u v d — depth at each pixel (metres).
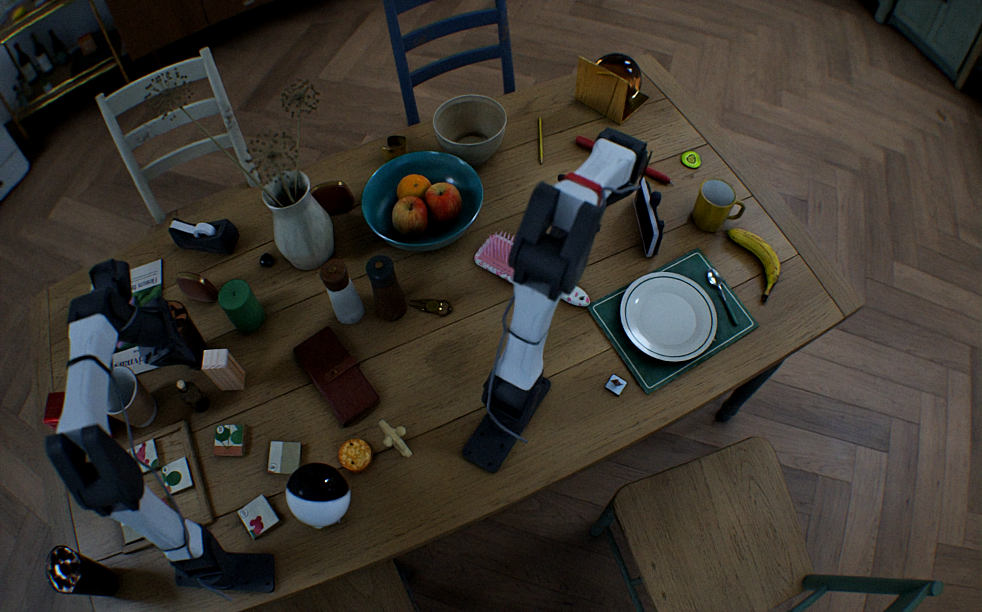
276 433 1.099
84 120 2.706
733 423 1.863
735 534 1.261
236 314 1.135
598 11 2.952
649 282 1.223
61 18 2.554
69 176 2.497
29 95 2.528
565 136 1.455
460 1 3.008
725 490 1.315
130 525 0.718
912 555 1.584
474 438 1.083
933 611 1.471
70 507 1.006
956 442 1.767
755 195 1.364
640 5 2.991
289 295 1.248
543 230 0.818
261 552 0.985
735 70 2.724
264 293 1.251
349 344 1.190
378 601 1.209
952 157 2.486
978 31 2.439
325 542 0.998
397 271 1.271
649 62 1.604
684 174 1.394
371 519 1.020
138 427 1.098
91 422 0.633
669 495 1.316
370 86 2.667
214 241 1.264
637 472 1.797
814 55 2.829
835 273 1.254
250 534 1.001
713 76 2.694
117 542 0.976
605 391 1.134
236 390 1.142
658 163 1.411
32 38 2.410
